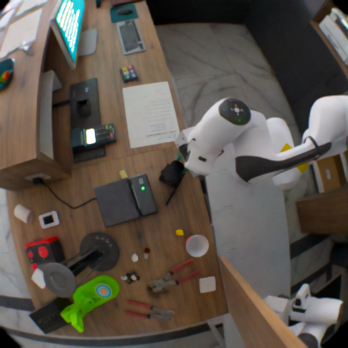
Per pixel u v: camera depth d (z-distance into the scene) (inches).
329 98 15.66
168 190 33.77
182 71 71.83
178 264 31.53
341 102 14.69
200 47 75.26
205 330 54.38
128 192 27.66
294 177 24.53
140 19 41.16
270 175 17.92
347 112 14.30
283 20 54.04
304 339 13.65
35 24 25.12
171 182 28.85
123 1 41.59
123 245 31.44
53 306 23.29
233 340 32.47
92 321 27.84
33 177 26.17
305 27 45.77
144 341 51.90
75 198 32.19
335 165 56.18
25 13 26.12
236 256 36.59
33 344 44.79
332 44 39.20
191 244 32.31
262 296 35.12
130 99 36.36
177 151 35.16
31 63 23.40
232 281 22.60
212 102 70.15
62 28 23.76
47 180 31.09
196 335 53.74
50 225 30.31
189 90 70.35
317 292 58.98
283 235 38.08
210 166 21.03
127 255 31.16
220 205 38.30
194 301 30.34
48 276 14.65
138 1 42.59
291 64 61.30
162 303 29.89
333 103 15.10
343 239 64.55
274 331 8.79
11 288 50.16
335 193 47.92
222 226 37.55
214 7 69.35
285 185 25.19
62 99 35.42
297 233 63.54
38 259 26.26
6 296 48.78
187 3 65.75
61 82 36.15
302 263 61.41
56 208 31.52
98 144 33.05
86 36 38.51
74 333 26.66
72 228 31.16
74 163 33.31
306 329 15.25
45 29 25.01
